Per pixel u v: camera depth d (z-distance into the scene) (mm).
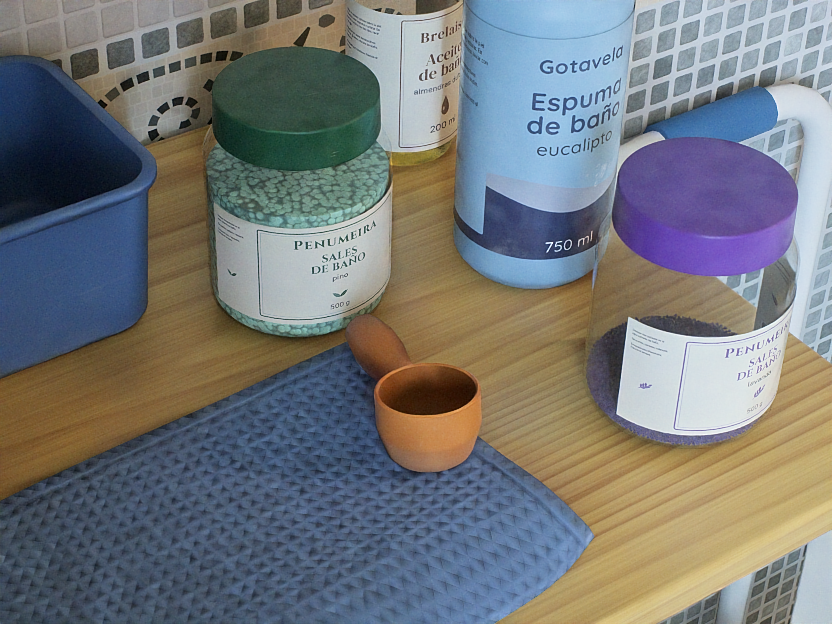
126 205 806
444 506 750
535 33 794
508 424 809
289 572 719
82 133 866
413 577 718
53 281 805
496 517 745
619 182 758
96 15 931
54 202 923
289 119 791
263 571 720
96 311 832
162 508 746
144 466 765
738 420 787
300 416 793
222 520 742
